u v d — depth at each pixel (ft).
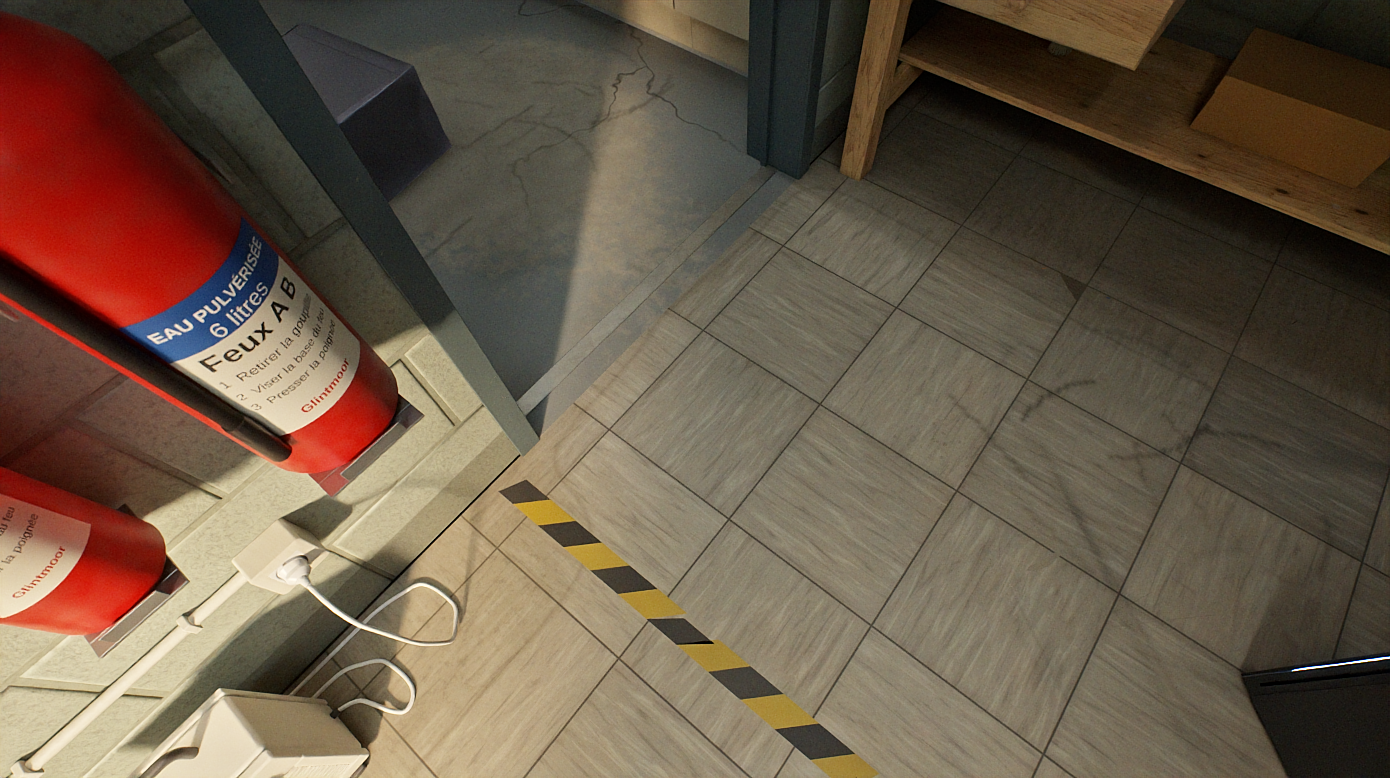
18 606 1.629
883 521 3.712
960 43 4.780
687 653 3.395
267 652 3.100
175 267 1.375
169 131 1.375
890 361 4.252
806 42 4.160
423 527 3.583
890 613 3.458
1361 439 3.852
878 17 4.008
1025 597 3.472
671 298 4.585
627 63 5.988
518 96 5.804
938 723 3.189
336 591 3.273
